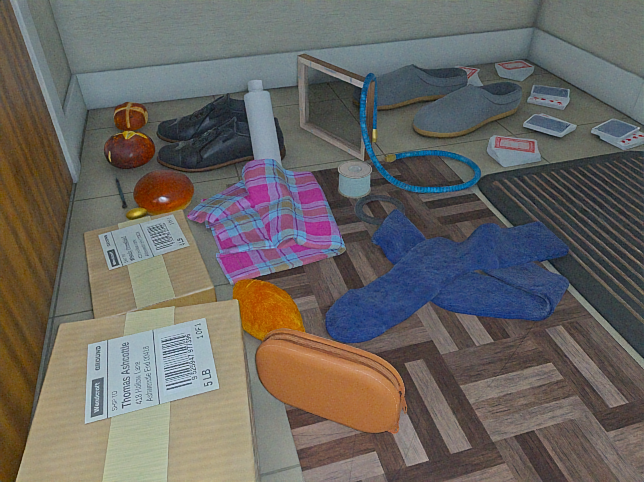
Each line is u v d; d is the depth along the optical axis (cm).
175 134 112.0
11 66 75.3
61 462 40.8
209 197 96.5
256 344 68.3
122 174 103.4
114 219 91.2
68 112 106.9
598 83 129.4
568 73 138.7
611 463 54.7
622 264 79.8
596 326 69.9
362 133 95.7
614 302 73.3
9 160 67.4
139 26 121.5
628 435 57.2
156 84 129.1
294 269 79.8
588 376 63.5
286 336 55.4
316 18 131.6
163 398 45.3
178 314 53.4
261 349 56.1
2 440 51.3
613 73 124.4
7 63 73.7
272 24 129.5
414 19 138.8
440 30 142.7
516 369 64.4
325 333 69.4
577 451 55.8
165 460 40.8
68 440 42.3
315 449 56.3
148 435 42.5
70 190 96.7
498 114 120.1
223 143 102.1
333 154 109.1
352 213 91.5
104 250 74.6
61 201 89.0
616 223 88.1
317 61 106.6
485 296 73.3
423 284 74.5
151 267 71.6
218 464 40.5
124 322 52.6
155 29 122.9
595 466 54.4
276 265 79.0
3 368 54.4
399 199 94.9
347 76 100.1
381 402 52.4
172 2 120.5
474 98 114.2
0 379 53.3
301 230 82.0
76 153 103.6
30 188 73.8
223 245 84.7
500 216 90.7
